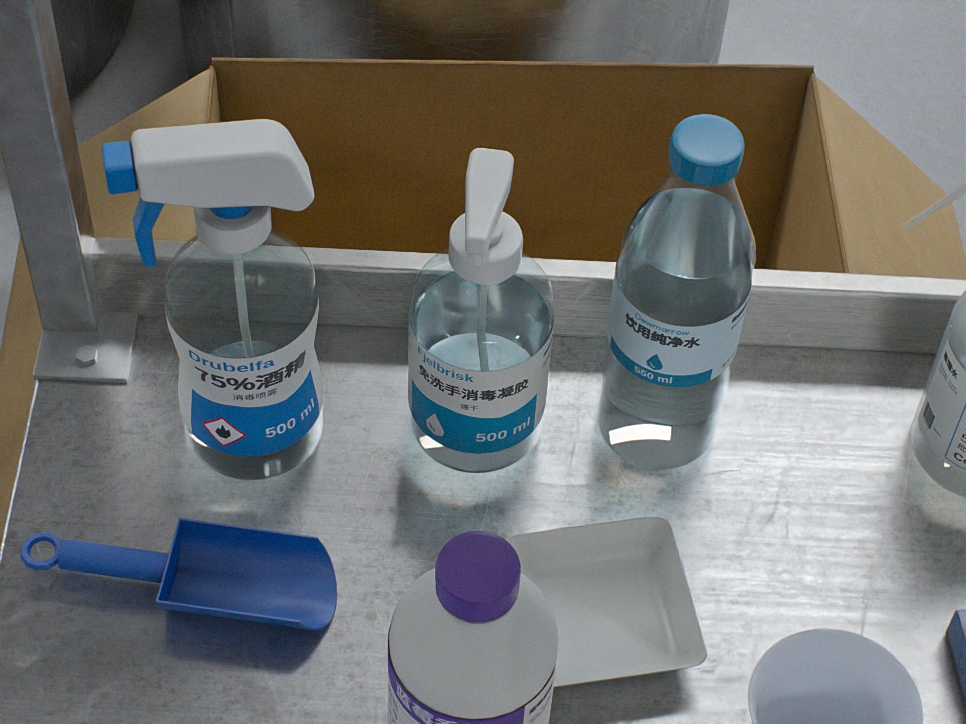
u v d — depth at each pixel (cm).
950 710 92.9
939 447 98.4
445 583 77.1
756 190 185.6
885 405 103.7
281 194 85.9
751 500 99.7
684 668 91.9
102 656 93.1
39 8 87.1
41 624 94.0
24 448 100.2
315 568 95.6
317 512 98.4
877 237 167.4
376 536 97.7
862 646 88.6
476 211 84.6
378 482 99.6
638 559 97.1
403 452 100.8
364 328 105.7
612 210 187.4
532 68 172.3
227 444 96.4
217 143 83.8
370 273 101.9
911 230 174.2
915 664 94.3
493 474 100.2
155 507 98.3
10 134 92.3
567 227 189.3
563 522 98.6
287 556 95.6
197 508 98.3
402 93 174.4
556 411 102.7
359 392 103.1
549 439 101.6
